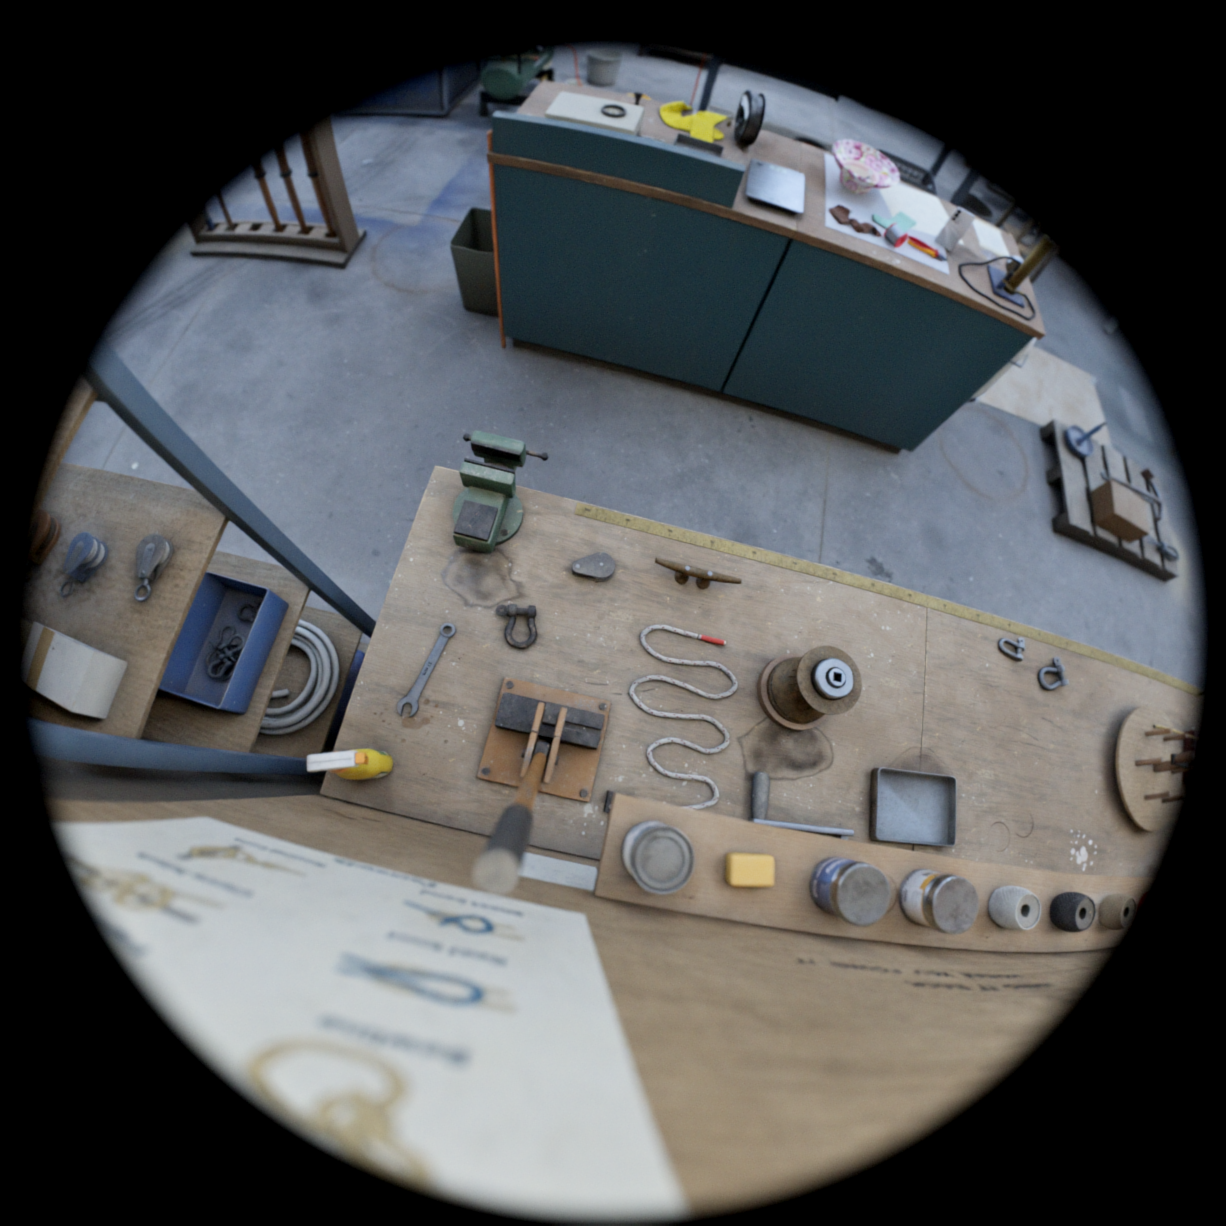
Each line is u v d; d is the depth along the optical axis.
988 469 2.526
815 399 2.222
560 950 0.395
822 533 2.273
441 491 1.118
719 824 0.673
